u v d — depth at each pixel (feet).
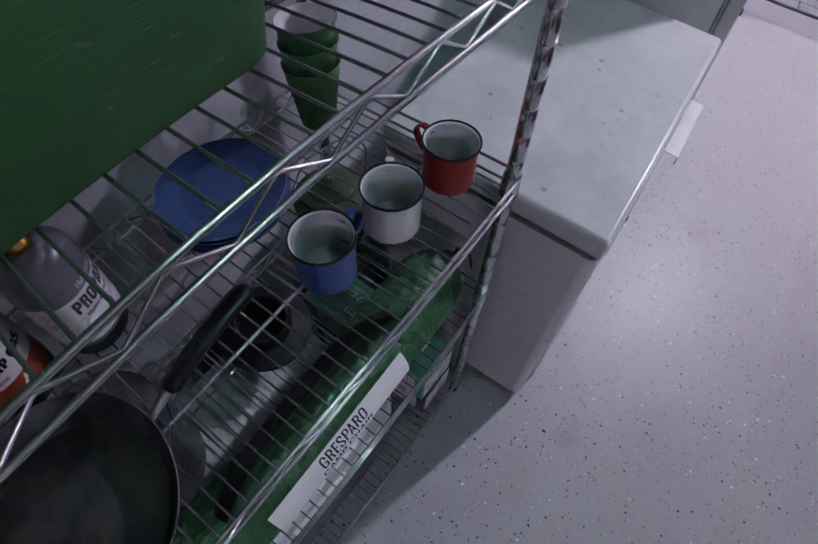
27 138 0.692
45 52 0.642
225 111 2.771
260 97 2.946
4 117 0.644
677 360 5.471
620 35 4.148
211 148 2.461
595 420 5.099
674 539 4.437
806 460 4.824
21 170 0.712
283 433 2.610
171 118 0.923
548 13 1.790
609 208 3.031
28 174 0.727
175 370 1.768
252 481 2.454
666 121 3.516
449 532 4.504
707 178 7.069
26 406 0.663
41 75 0.656
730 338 5.625
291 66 2.357
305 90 2.460
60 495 1.669
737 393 5.247
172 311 0.841
